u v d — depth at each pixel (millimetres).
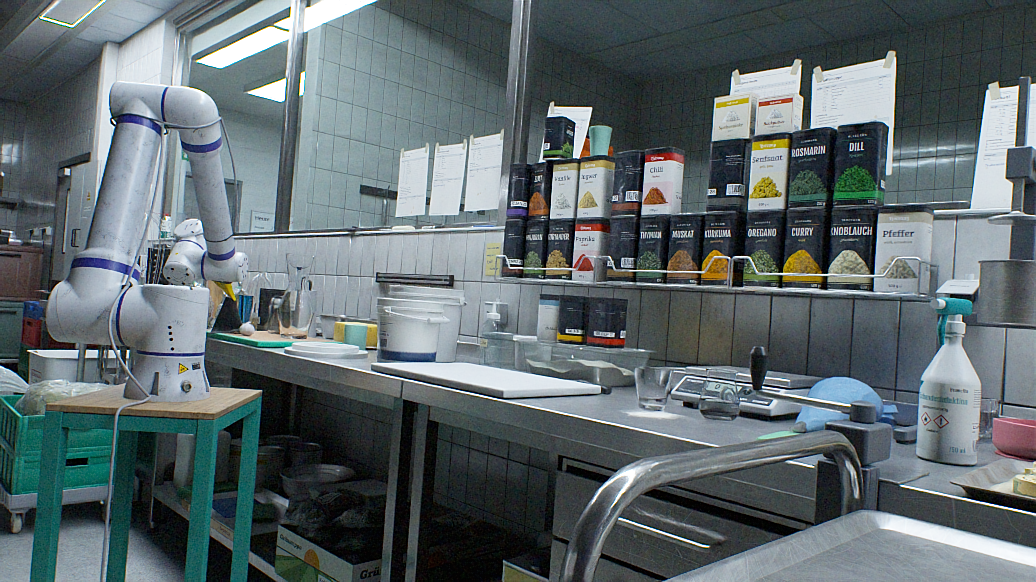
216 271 2414
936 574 686
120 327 1815
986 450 1367
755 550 678
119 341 1841
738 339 1981
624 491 559
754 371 1134
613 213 2196
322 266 3589
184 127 2031
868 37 4918
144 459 3260
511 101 2802
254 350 2429
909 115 4701
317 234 3637
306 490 2870
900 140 4729
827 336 1812
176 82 5481
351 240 3416
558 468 2296
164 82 5496
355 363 2141
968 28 4496
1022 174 1357
